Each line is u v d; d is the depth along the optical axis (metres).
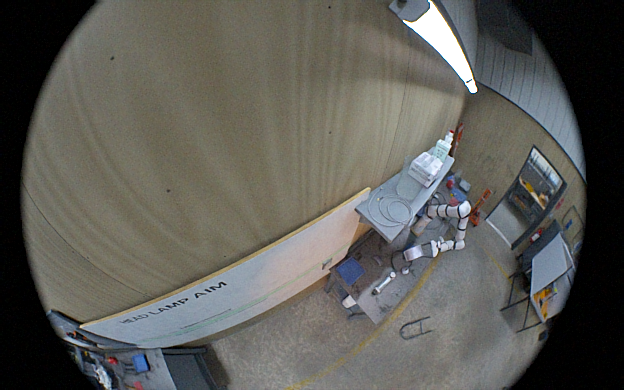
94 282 0.149
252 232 0.470
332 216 0.616
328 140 0.420
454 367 0.571
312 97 0.313
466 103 1.629
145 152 0.182
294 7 0.157
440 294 1.464
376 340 1.258
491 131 1.481
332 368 1.077
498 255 1.480
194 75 0.167
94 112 0.074
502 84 0.789
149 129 0.168
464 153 2.263
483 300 1.087
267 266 0.573
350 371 1.020
